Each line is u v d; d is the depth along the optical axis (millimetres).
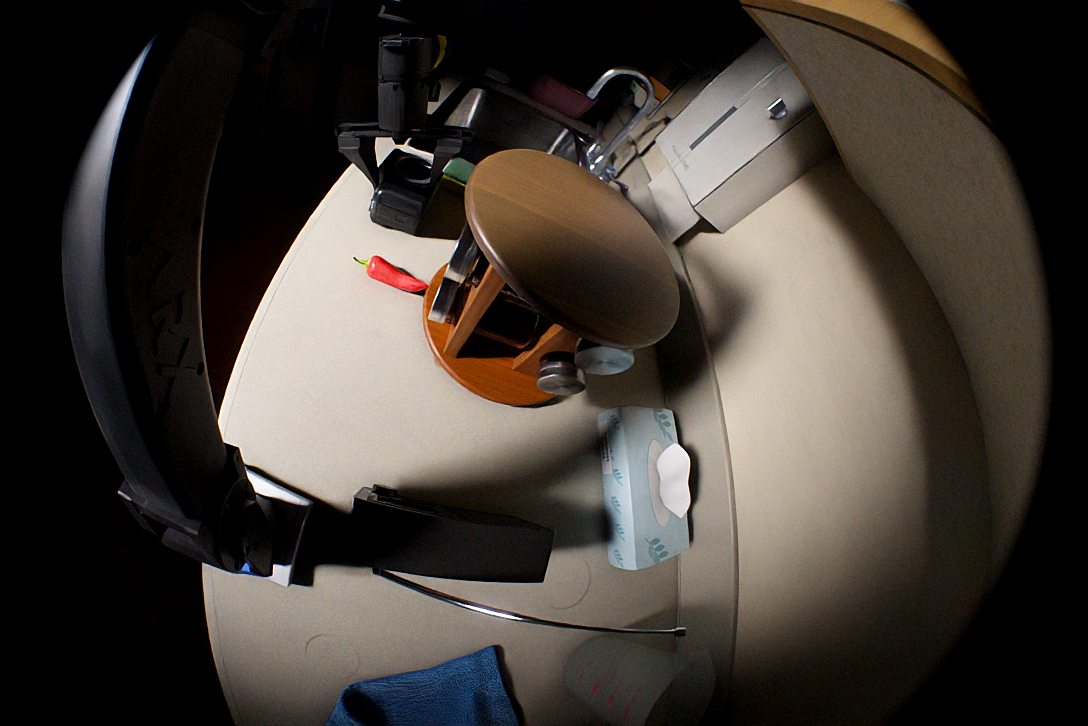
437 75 1093
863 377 243
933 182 73
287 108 1023
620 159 832
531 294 184
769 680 186
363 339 294
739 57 333
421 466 278
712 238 505
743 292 432
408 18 143
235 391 198
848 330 269
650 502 342
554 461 357
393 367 301
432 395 313
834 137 211
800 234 343
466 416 324
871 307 241
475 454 312
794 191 350
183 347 59
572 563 312
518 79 876
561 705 214
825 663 140
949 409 132
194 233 52
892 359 210
